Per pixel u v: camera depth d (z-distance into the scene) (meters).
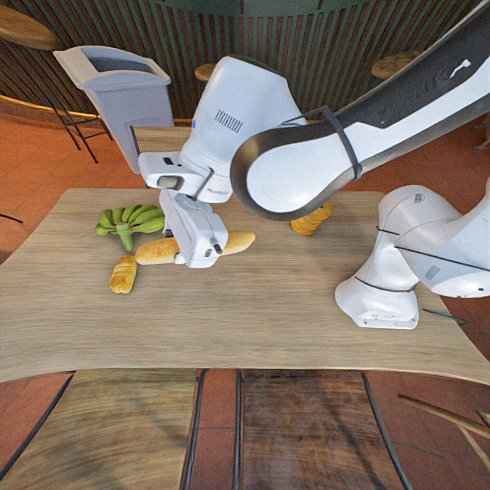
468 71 0.185
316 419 0.784
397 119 0.195
